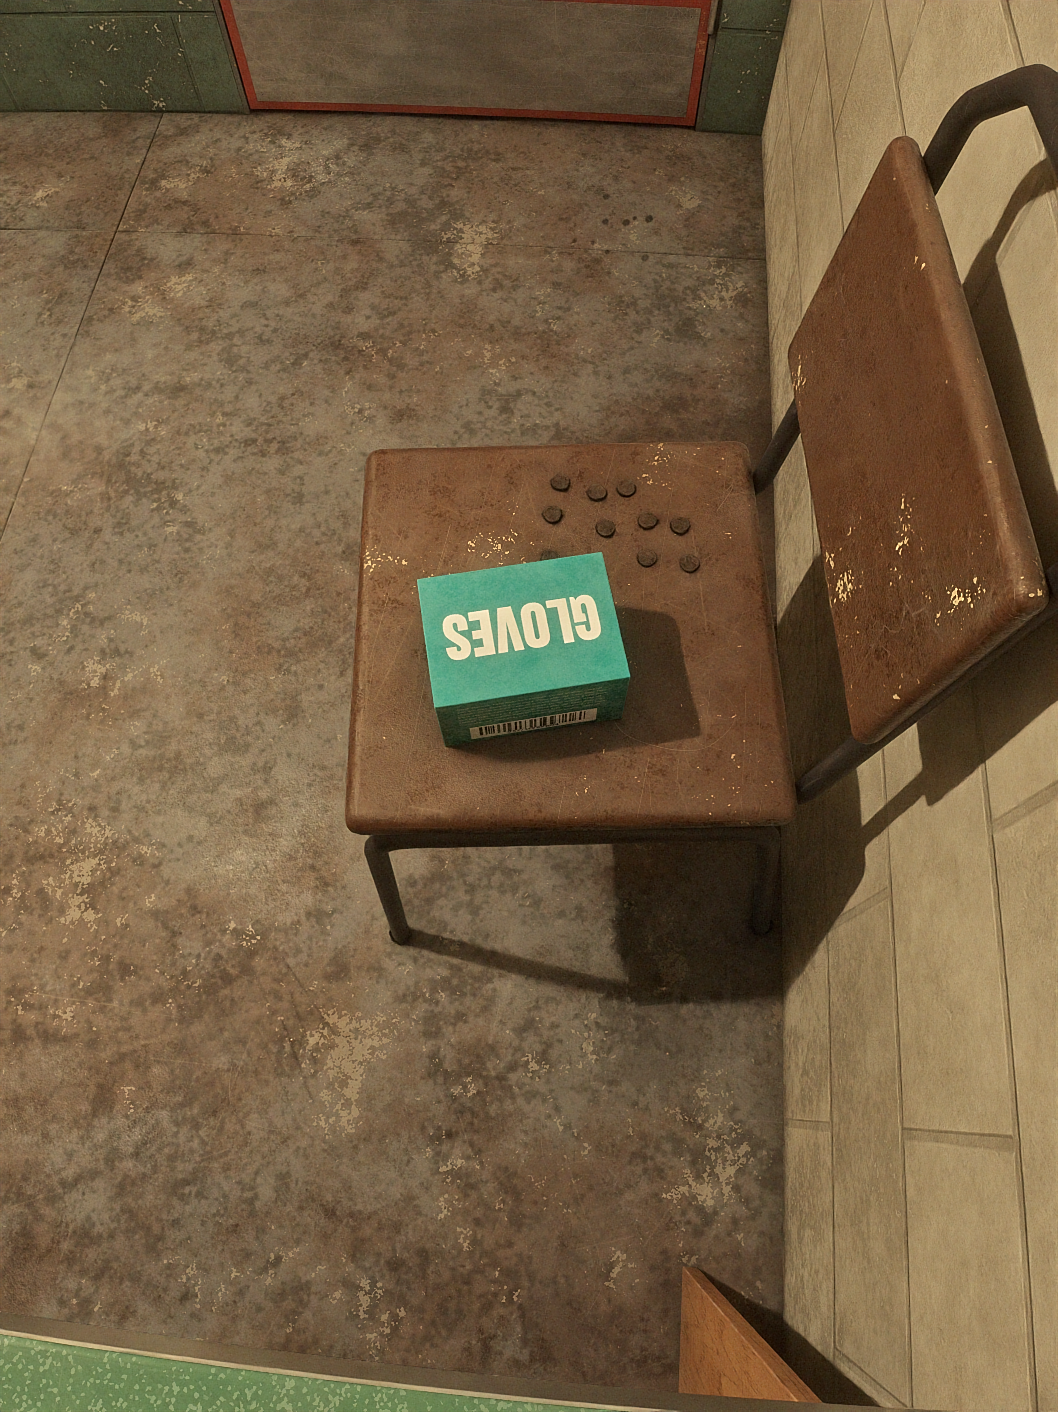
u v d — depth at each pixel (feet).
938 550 1.859
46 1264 3.517
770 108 5.671
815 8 4.508
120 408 5.138
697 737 2.732
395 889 3.272
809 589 3.965
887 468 2.076
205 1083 3.778
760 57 5.492
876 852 2.873
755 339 5.276
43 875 4.120
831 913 3.294
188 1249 3.539
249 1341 3.415
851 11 3.797
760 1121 3.701
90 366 5.263
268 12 5.468
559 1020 3.863
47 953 3.986
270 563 4.733
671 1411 1.316
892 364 2.057
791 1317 3.321
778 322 5.026
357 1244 3.545
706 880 4.083
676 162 5.865
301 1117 3.726
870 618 2.144
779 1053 3.801
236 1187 3.625
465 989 3.916
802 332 2.570
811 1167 3.261
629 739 2.732
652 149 5.915
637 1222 3.565
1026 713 1.978
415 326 5.339
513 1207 3.591
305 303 5.422
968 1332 1.970
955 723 2.350
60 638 4.582
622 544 2.989
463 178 5.824
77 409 5.142
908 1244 2.348
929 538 1.894
